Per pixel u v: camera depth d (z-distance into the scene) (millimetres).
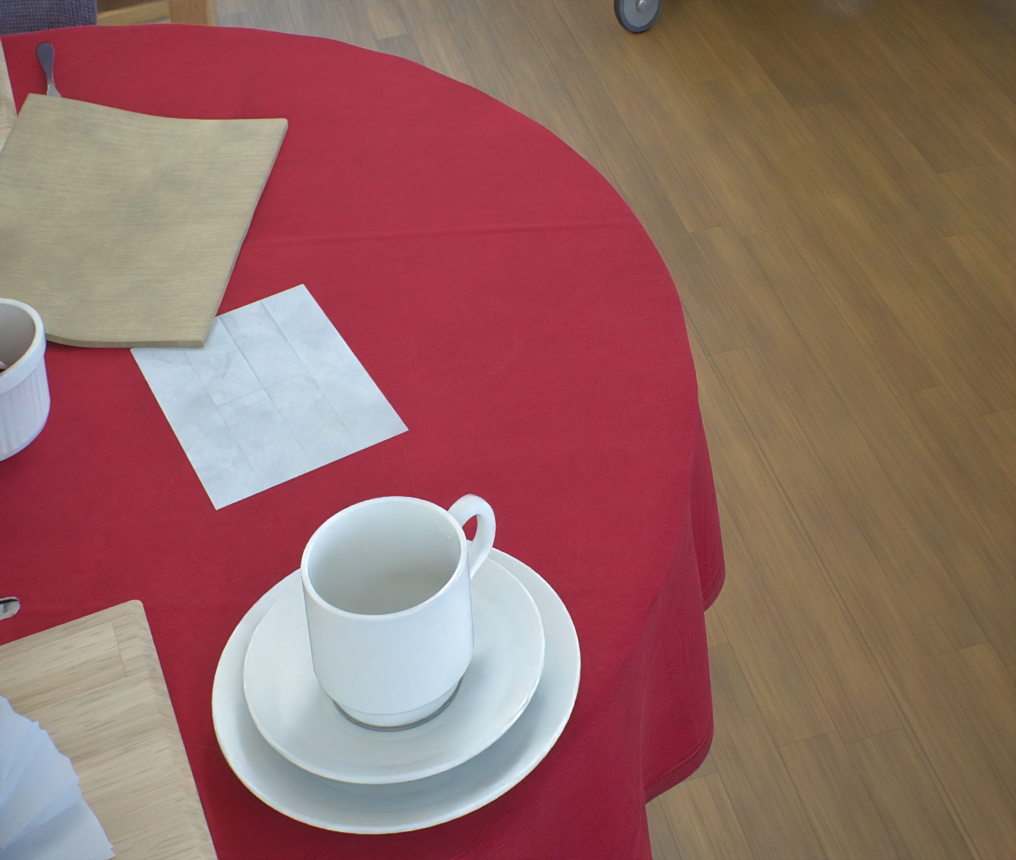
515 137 1360
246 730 889
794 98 3186
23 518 1055
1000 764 1965
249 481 1063
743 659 2125
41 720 904
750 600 2202
